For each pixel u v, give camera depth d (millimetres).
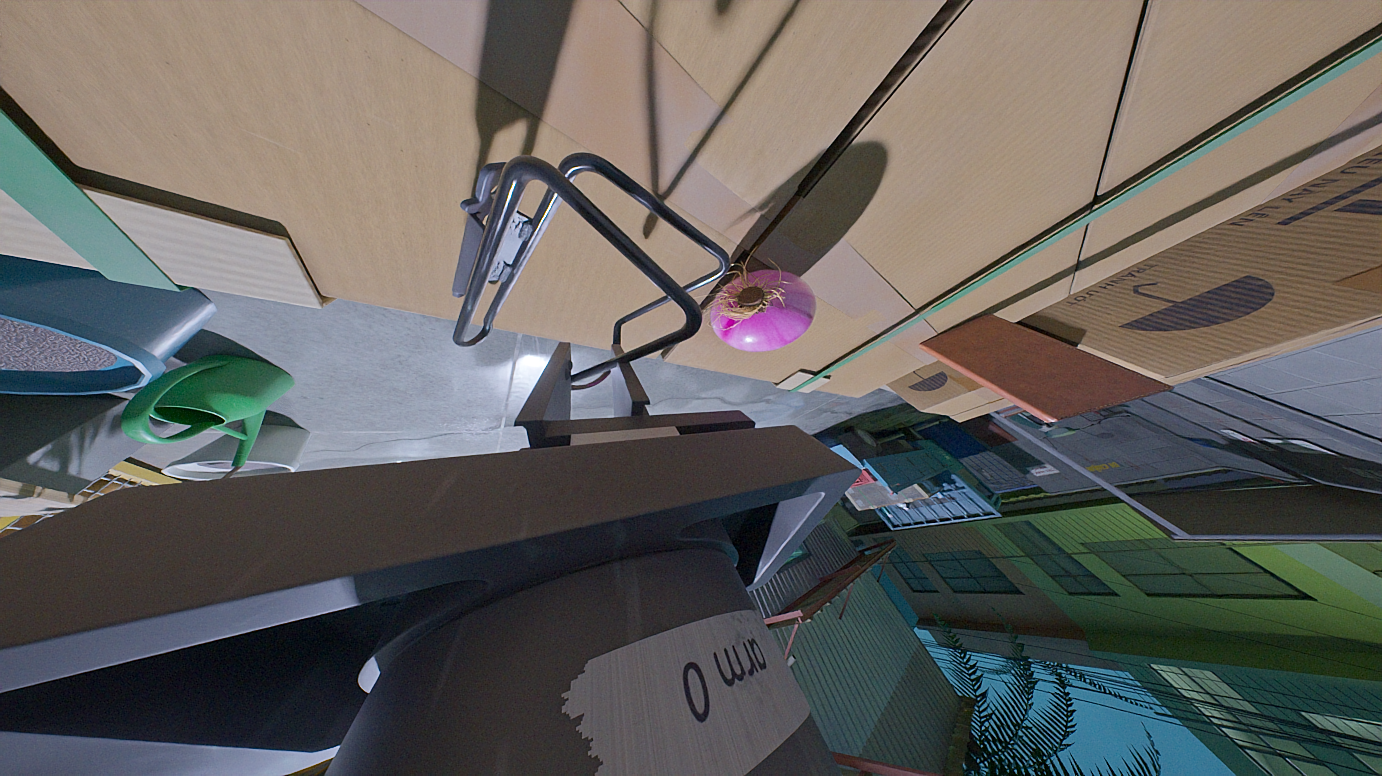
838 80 114
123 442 730
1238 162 217
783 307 156
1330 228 310
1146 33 127
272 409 877
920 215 187
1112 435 3210
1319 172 254
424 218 122
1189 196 241
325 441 1100
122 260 106
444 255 137
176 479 1085
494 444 1505
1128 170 197
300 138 94
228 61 78
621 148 116
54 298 392
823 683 3328
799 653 3459
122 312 441
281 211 109
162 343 480
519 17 83
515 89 95
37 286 386
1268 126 192
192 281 118
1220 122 180
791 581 4221
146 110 82
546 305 179
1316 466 1931
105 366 465
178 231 103
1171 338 375
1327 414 1370
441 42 84
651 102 106
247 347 674
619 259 163
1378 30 150
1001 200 193
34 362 432
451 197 118
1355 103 192
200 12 71
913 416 4253
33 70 73
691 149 123
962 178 169
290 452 933
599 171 71
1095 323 427
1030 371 303
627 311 201
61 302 395
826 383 444
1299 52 151
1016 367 312
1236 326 341
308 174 102
